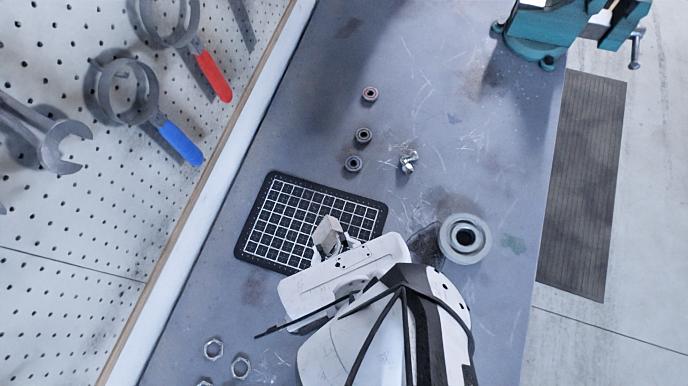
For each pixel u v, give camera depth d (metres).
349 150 0.902
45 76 0.381
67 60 0.399
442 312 0.304
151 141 0.558
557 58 0.975
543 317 1.578
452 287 0.346
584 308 1.584
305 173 0.885
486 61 0.981
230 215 0.854
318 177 0.879
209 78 0.607
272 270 0.800
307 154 0.903
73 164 0.402
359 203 0.847
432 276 0.339
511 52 0.989
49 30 0.372
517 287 0.767
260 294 0.785
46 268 0.445
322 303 0.508
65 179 0.436
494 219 0.823
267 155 0.907
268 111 0.954
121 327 0.613
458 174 0.866
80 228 0.477
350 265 0.544
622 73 2.012
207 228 0.852
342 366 0.326
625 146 1.853
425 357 0.247
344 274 0.537
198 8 0.536
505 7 1.047
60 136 0.380
